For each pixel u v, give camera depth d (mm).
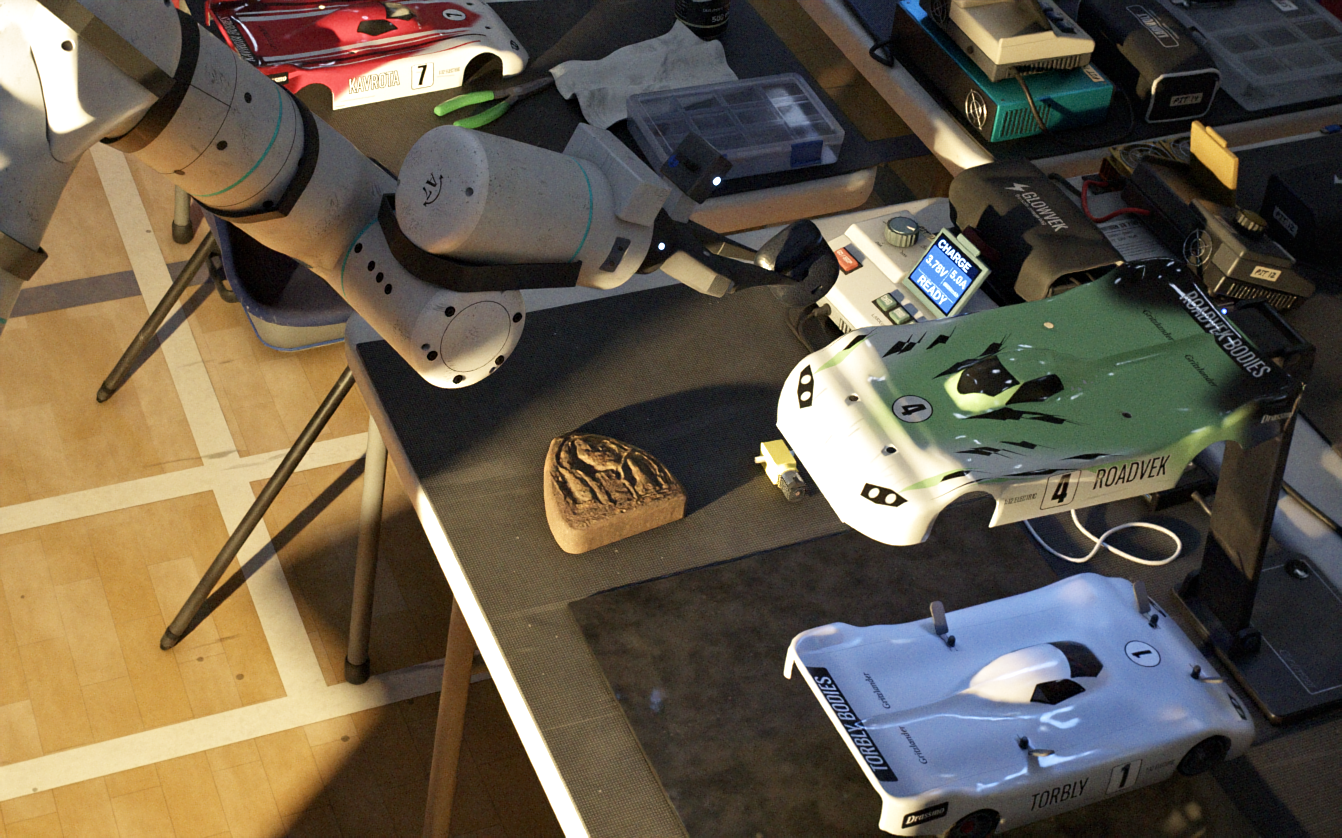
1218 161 2165
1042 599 1673
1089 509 1916
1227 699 1625
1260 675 1750
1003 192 2109
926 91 2473
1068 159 2386
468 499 1875
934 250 2052
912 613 1790
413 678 2686
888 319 2041
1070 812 1633
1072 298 1590
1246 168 2379
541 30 2519
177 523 2879
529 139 2333
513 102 2377
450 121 2352
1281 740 1712
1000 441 1455
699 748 1660
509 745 2611
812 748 1667
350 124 2334
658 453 1939
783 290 1873
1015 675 1580
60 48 1341
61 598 2757
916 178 3656
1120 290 1598
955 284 2024
